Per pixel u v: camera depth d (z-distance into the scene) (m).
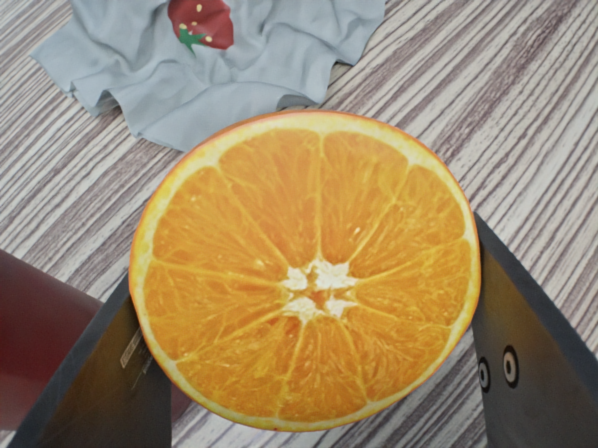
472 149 0.264
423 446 0.207
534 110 0.269
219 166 0.081
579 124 0.262
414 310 0.094
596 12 0.297
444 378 0.218
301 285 0.090
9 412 0.102
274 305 0.091
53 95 0.326
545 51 0.286
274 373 0.096
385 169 0.083
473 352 0.221
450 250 0.090
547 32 0.293
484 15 0.304
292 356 0.095
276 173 0.083
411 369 0.099
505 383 0.080
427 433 0.209
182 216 0.084
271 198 0.084
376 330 0.095
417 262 0.090
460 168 0.260
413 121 0.276
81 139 0.304
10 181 0.300
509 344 0.078
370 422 0.215
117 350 0.080
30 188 0.295
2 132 0.320
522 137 0.263
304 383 0.098
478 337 0.098
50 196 0.289
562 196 0.246
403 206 0.086
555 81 0.276
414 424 0.211
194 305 0.090
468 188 0.255
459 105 0.277
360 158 0.082
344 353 0.096
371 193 0.085
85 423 0.065
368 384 0.099
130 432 0.079
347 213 0.086
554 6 0.303
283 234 0.086
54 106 0.321
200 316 0.091
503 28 0.298
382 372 0.099
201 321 0.091
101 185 0.287
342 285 0.091
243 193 0.083
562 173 0.251
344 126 0.080
